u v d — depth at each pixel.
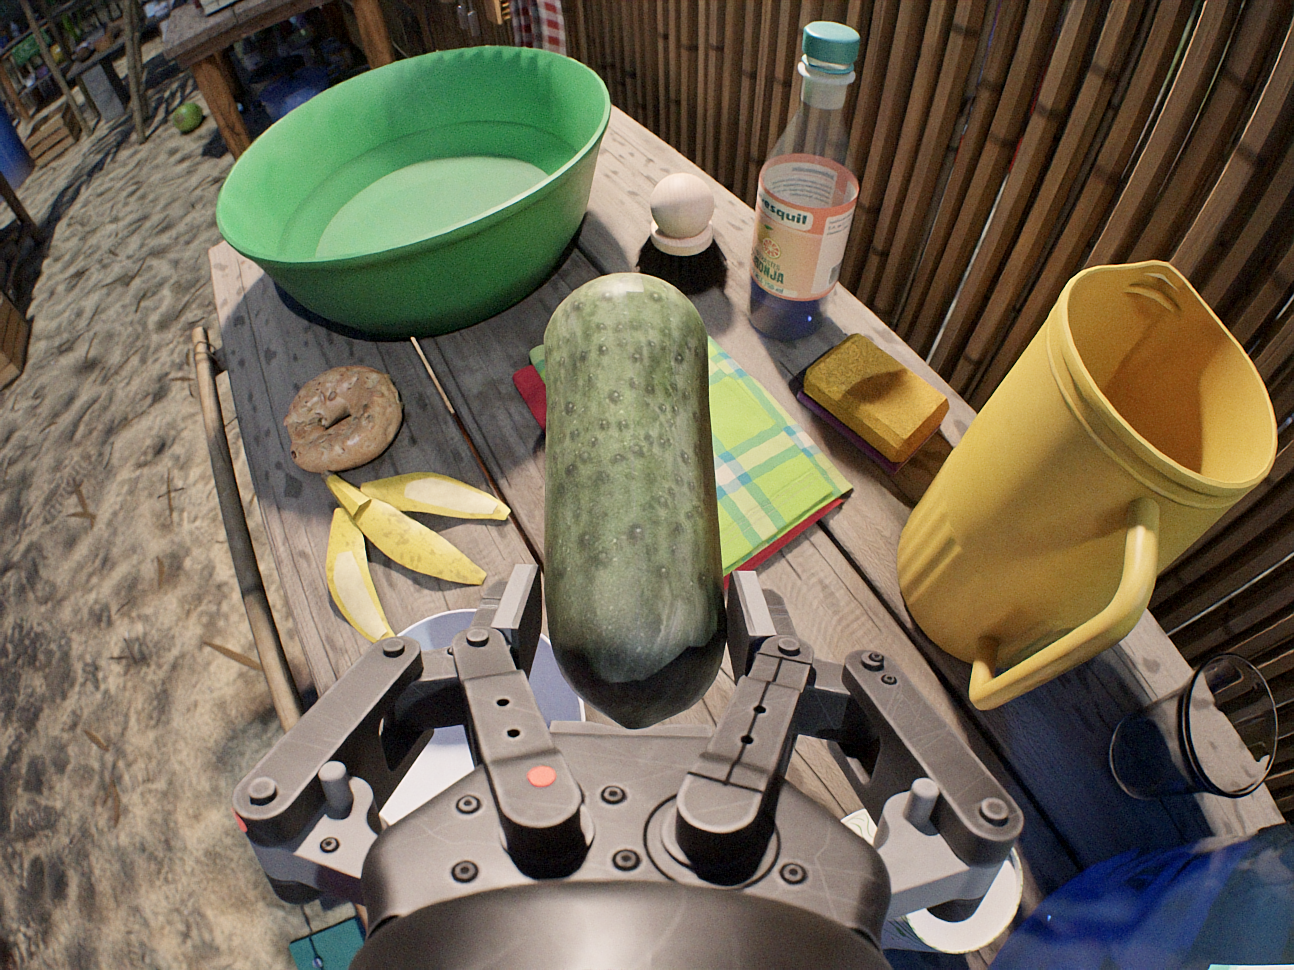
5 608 1.226
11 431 1.545
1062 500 0.224
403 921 0.058
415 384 0.475
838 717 0.136
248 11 1.046
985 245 0.422
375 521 0.401
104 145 2.607
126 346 1.671
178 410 1.514
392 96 0.547
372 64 1.372
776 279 0.429
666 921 0.053
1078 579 0.242
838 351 0.431
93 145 2.654
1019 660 0.331
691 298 0.508
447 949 0.052
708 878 0.085
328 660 0.371
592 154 0.423
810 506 0.399
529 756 0.098
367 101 0.538
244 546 0.494
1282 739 0.322
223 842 0.986
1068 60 0.279
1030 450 0.233
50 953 0.810
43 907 0.865
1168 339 0.242
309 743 0.105
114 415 1.527
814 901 0.080
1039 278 0.395
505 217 0.389
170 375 1.583
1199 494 0.178
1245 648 0.338
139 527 1.333
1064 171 0.328
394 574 0.399
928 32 0.353
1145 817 0.295
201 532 1.320
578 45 0.789
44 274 1.985
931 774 0.103
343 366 0.490
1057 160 0.329
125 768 1.045
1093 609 0.260
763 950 0.051
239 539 0.495
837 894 0.081
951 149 0.704
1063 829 0.301
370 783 0.116
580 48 0.778
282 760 0.100
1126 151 0.284
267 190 0.490
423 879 0.082
